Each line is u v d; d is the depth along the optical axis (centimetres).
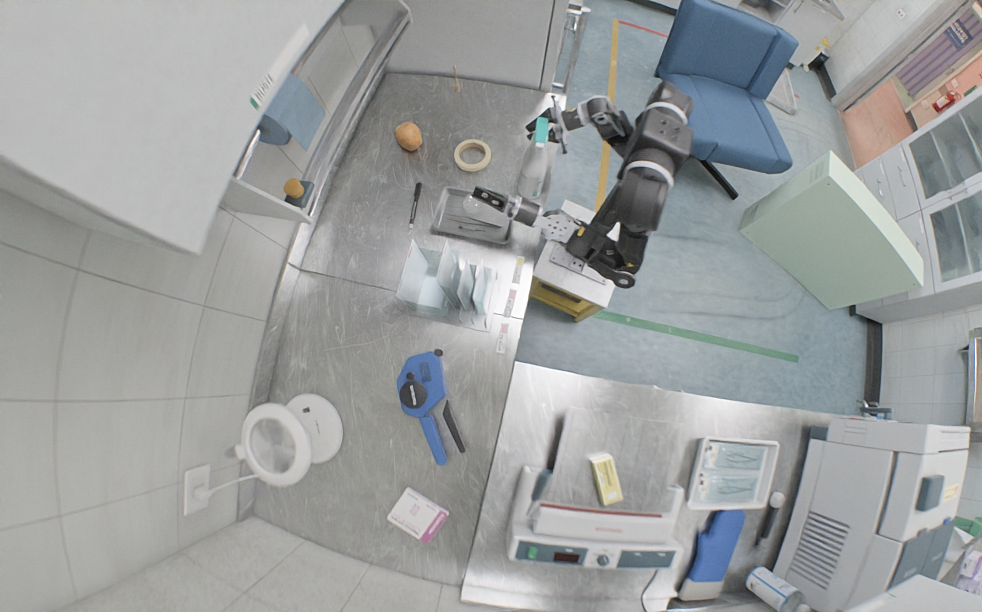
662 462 73.5
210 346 58.6
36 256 18.5
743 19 115.2
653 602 69.8
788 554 67.4
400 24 64.4
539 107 99.4
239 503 68.2
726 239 189.5
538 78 96.7
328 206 91.6
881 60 147.1
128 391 37.1
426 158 94.9
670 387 172.0
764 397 171.2
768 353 176.3
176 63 15.1
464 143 93.8
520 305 87.3
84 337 28.0
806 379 173.4
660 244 187.3
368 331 85.2
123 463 34.4
